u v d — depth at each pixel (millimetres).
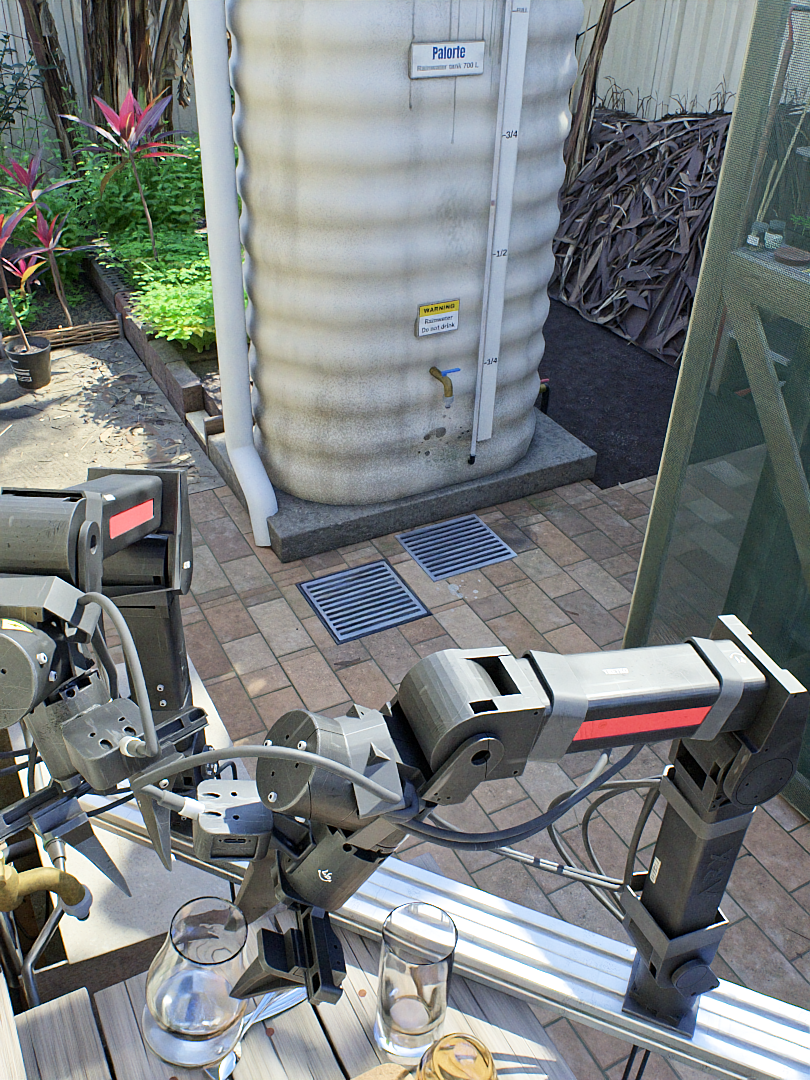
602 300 4462
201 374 3677
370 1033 956
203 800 605
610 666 642
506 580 2883
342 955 624
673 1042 925
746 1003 951
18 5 5352
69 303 4394
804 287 1783
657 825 2161
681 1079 1705
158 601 881
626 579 2904
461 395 2939
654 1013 933
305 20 2234
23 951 1868
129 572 867
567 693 605
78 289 4607
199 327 3603
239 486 3127
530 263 2831
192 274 4119
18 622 592
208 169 2513
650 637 2687
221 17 2321
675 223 4201
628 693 622
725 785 701
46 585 609
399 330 2722
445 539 3038
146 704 544
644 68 4853
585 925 1950
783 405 1898
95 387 3837
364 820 588
